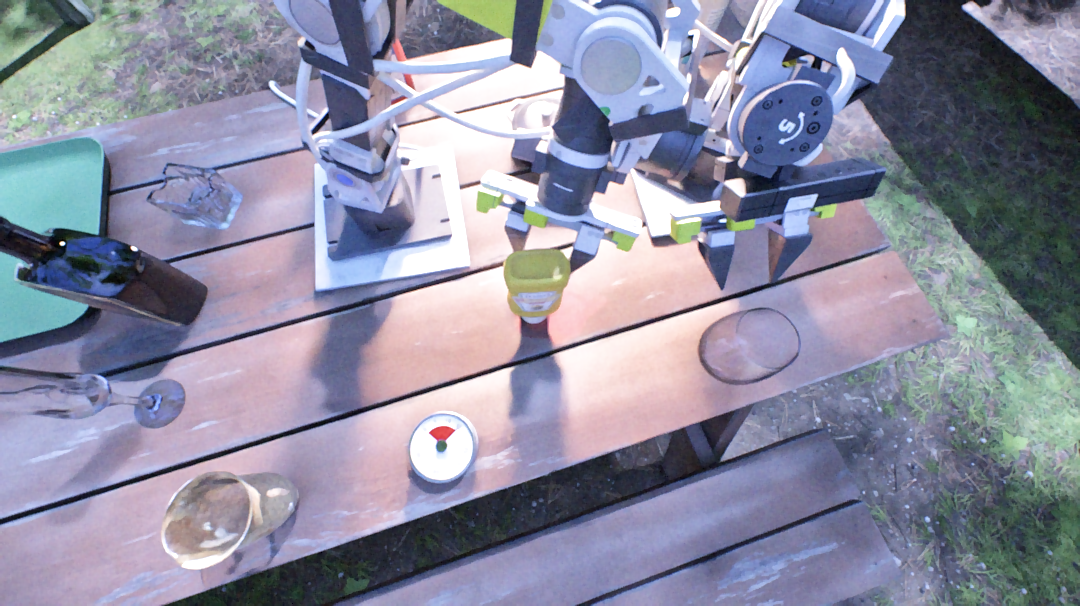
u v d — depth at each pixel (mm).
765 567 713
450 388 496
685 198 580
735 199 316
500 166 606
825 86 262
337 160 411
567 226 376
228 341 525
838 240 571
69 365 499
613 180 397
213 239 559
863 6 278
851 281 550
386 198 491
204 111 634
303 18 250
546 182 345
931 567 1088
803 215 377
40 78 1622
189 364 502
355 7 230
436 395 493
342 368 502
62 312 520
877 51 267
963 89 1658
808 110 269
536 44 236
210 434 474
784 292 543
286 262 549
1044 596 1070
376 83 328
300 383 495
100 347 507
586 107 288
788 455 776
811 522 738
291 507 416
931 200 1477
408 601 690
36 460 463
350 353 509
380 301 533
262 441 492
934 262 1396
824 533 732
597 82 241
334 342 513
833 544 727
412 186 571
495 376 501
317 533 442
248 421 480
